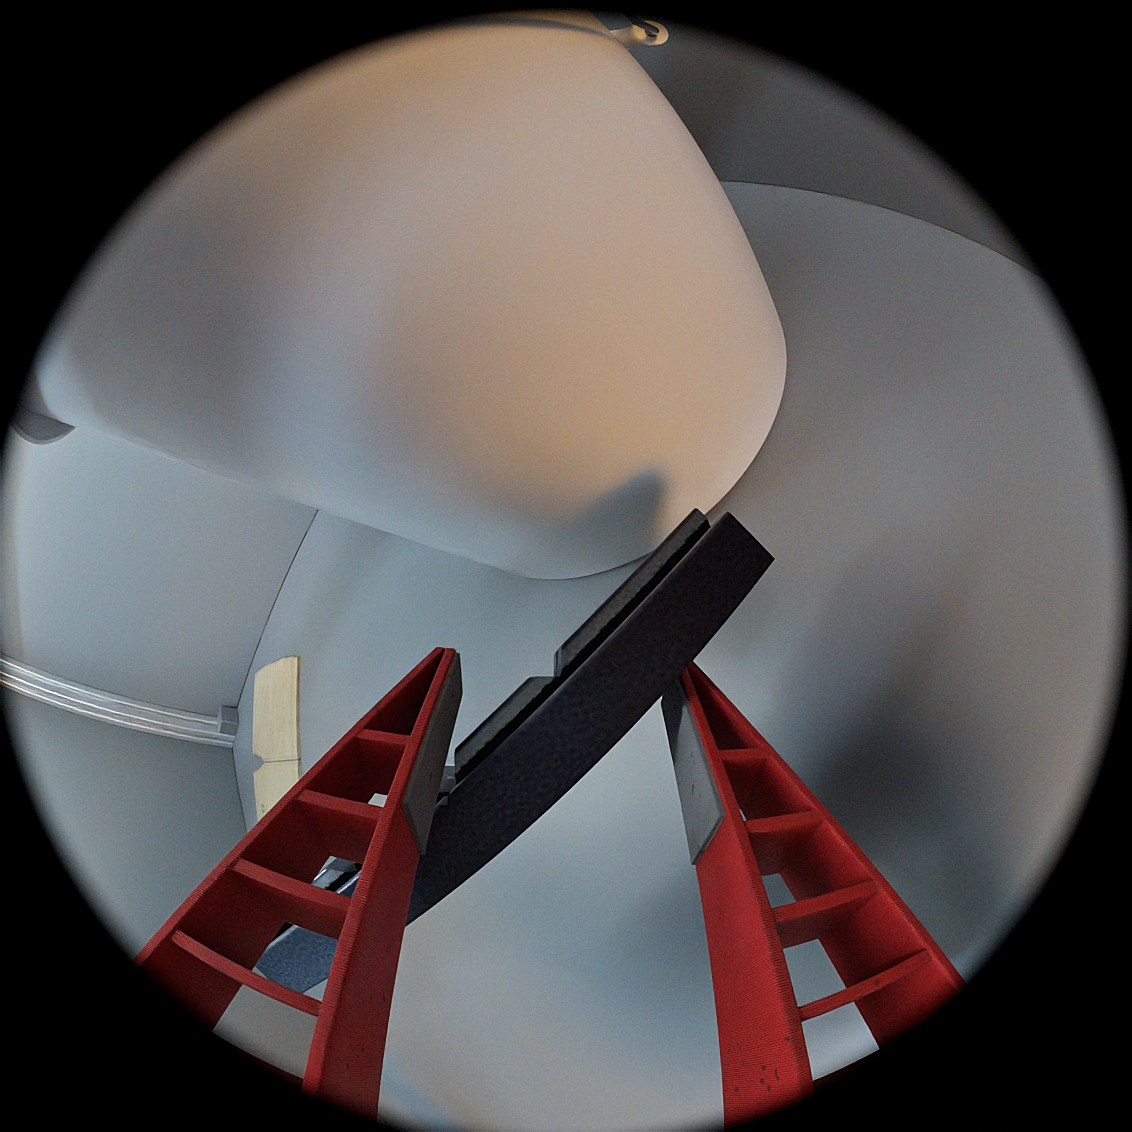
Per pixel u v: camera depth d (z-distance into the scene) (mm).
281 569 558
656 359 123
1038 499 100
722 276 120
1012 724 94
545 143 63
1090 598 75
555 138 63
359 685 357
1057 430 91
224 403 84
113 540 362
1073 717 72
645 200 86
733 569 86
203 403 81
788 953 119
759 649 173
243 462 112
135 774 420
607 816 193
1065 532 88
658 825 177
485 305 89
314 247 60
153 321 53
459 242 74
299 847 52
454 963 218
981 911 71
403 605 340
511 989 188
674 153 84
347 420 103
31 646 296
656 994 143
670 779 181
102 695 428
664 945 153
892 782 122
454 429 117
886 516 150
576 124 62
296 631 489
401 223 65
